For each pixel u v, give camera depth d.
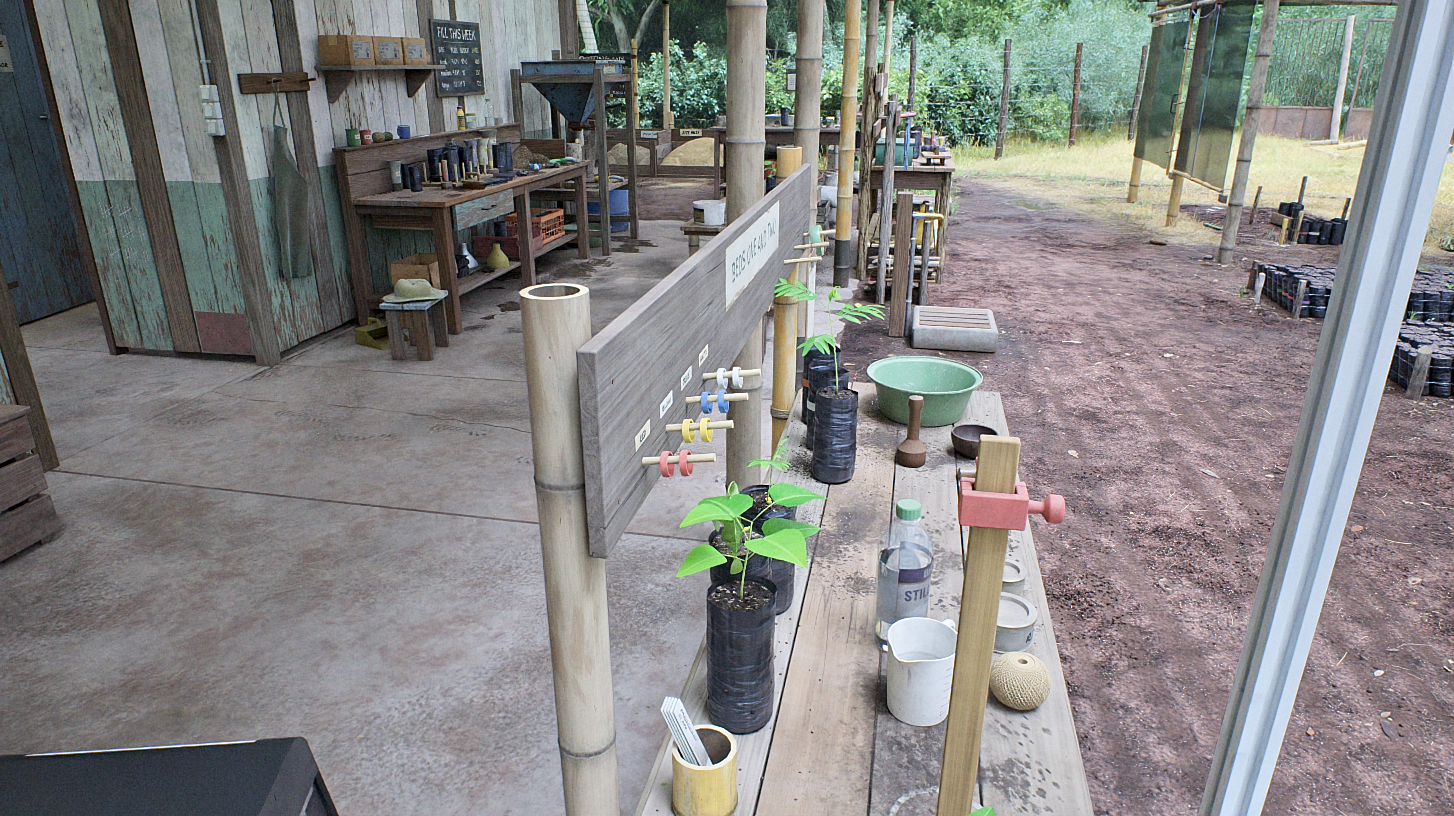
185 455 3.426
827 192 7.512
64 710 2.054
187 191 4.190
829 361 2.006
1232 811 0.648
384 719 2.037
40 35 4.065
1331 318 0.534
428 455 3.426
